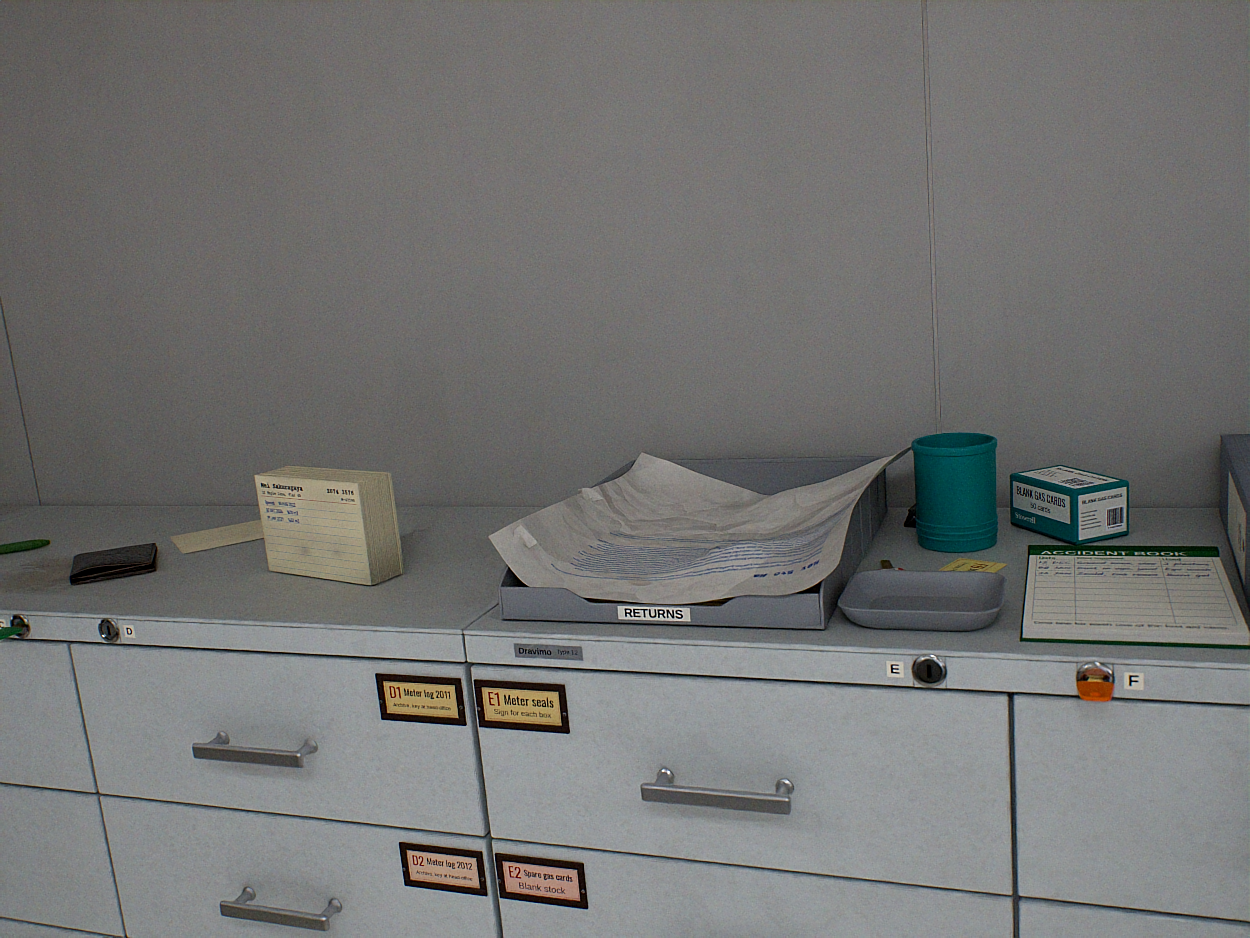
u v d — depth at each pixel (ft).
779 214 4.039
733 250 4.121
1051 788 2.777
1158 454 3.798
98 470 5.339
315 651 3.433
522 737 3.254
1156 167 3.616
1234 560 3.203
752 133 4.009
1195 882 2.711
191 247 4.895
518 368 4.507
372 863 3.539
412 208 4.508
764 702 2.981
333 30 4.454
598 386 4.411
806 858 3.039
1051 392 3.867
